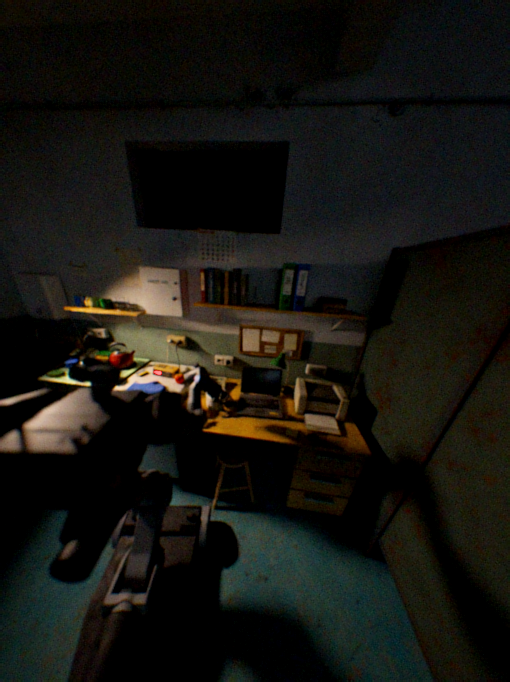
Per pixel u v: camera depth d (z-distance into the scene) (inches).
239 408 52.29
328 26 36.16
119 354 60.94
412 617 32.97
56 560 19.34
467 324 28.82
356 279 51.99
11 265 62.73
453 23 34.33
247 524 51.26
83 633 31.22
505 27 33.83
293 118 41.50
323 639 35.60
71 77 43.32
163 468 58.64
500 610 22.04
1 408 19.21
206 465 66.15
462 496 27.18
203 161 51.52
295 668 32.79
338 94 39.34
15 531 47.05
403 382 40.70
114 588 32.40
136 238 54.82
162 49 39.93
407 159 41.79
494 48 34.83
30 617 35.86
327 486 48.28
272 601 39.39
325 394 51.37
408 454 37.48
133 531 43.12
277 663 33.11
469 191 42.54
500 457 23.40
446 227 45.43
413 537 34.51
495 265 25.94
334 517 54.02
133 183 50.77
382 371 48.25
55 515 50.51
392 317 46.43
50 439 16.82
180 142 45.92
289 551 46.73
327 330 58.29
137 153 50.74
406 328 41.39
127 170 48.81
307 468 46.69
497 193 42.12
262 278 54.83
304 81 39.22
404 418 39.43
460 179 41.98
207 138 44.51
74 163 49.63
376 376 50.59
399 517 38.17
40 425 18.22
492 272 26.21
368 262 50.12
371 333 55.07
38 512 50.88
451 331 31.21
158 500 36.03
